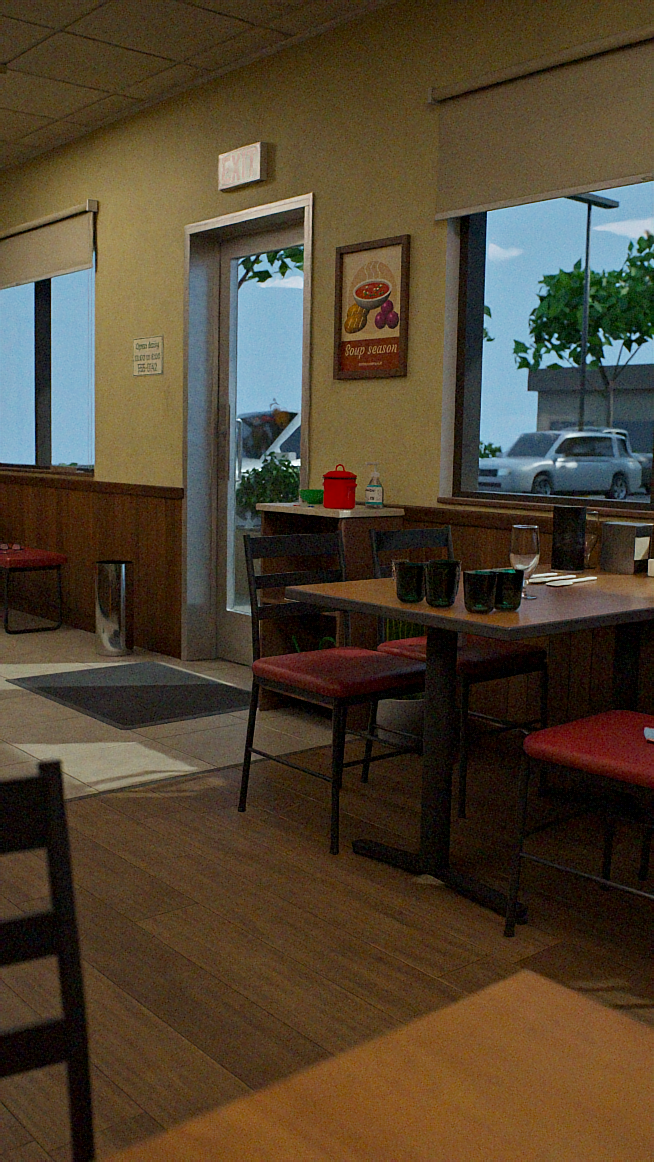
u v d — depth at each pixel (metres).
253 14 4.350
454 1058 0.658
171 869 2.840
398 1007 2.156
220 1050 1.985
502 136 3.756
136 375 5.761
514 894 2.465
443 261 4.048
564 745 2.348
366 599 2.639
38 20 4.430
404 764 3.831
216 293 5.412
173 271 5.439
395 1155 0.564
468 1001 0.728
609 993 2.221
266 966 2.318
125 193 5.748
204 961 2.334
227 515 5.488
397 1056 0.659
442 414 4.109
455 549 4.091
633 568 3.271
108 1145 1.698
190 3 4.262
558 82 3.566
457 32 3.916
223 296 5.402
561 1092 0.623
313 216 4.596
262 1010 2.134
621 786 2.258
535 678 3.837
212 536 5.555
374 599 2.642
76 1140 0.906
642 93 3.324
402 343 4.209
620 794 3.241
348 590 2.795
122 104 5.573
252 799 3.419
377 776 3.685
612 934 2.499
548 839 3.114
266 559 4.477
